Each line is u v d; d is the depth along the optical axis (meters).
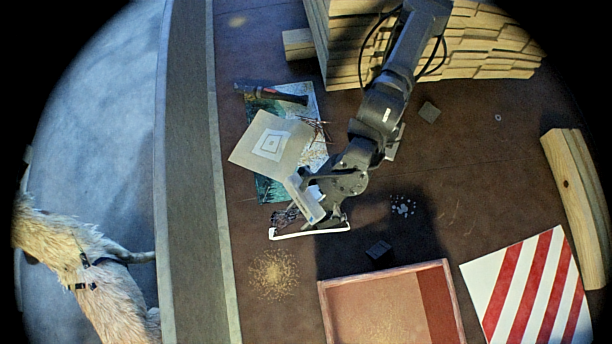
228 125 0.835
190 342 0.472
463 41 0.638
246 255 0.750
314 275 0.739
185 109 0.633
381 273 0.571
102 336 0.835
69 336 1.320
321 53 0.722
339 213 0.509
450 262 0.746
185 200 0.563
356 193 0.394
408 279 0.726
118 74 1.678
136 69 1.682
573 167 0.737
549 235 0.760
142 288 1.380
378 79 0.367
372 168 0.373
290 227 0.767
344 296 0.717
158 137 0.497
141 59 1.701
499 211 0.778
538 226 0.769
